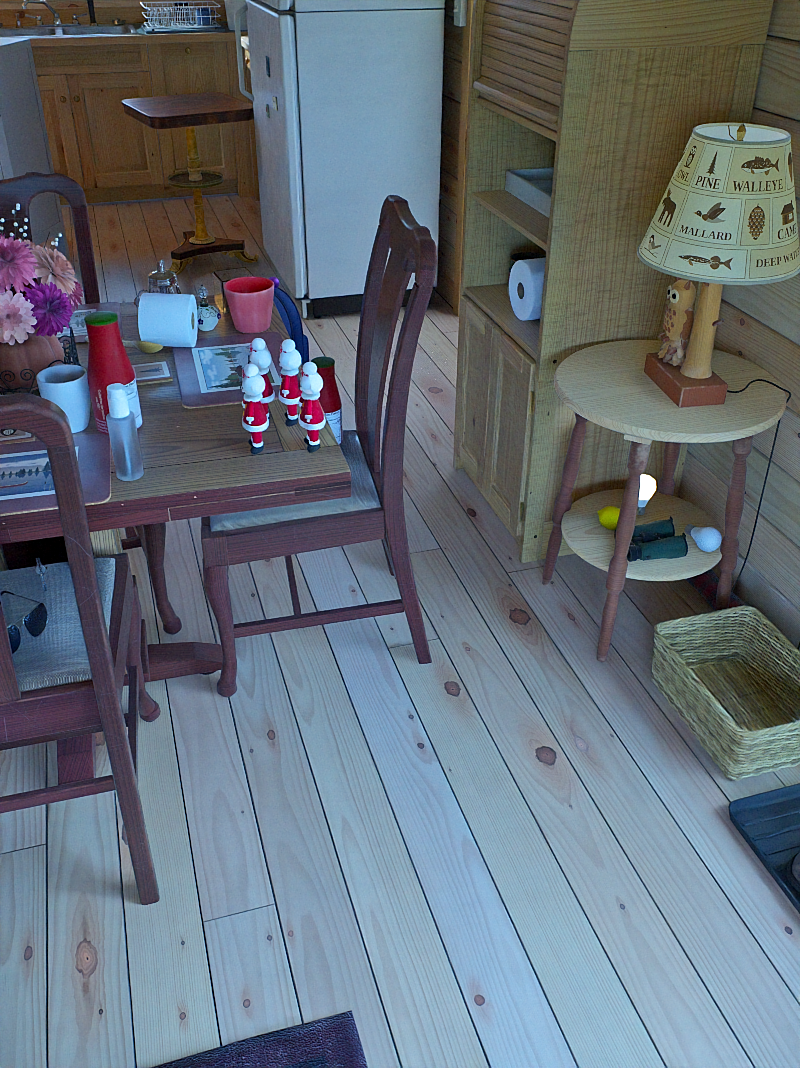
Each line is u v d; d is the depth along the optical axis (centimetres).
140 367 192.6
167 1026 159.1
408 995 163.8
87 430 171.8
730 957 170.0
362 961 169.0
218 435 170.5
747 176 177.8
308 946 171.4
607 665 234.5
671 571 224.4
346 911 177.3
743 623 240.9
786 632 239.3
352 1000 163.1
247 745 211.8
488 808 197.5
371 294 220.2
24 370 176.1
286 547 206.6
